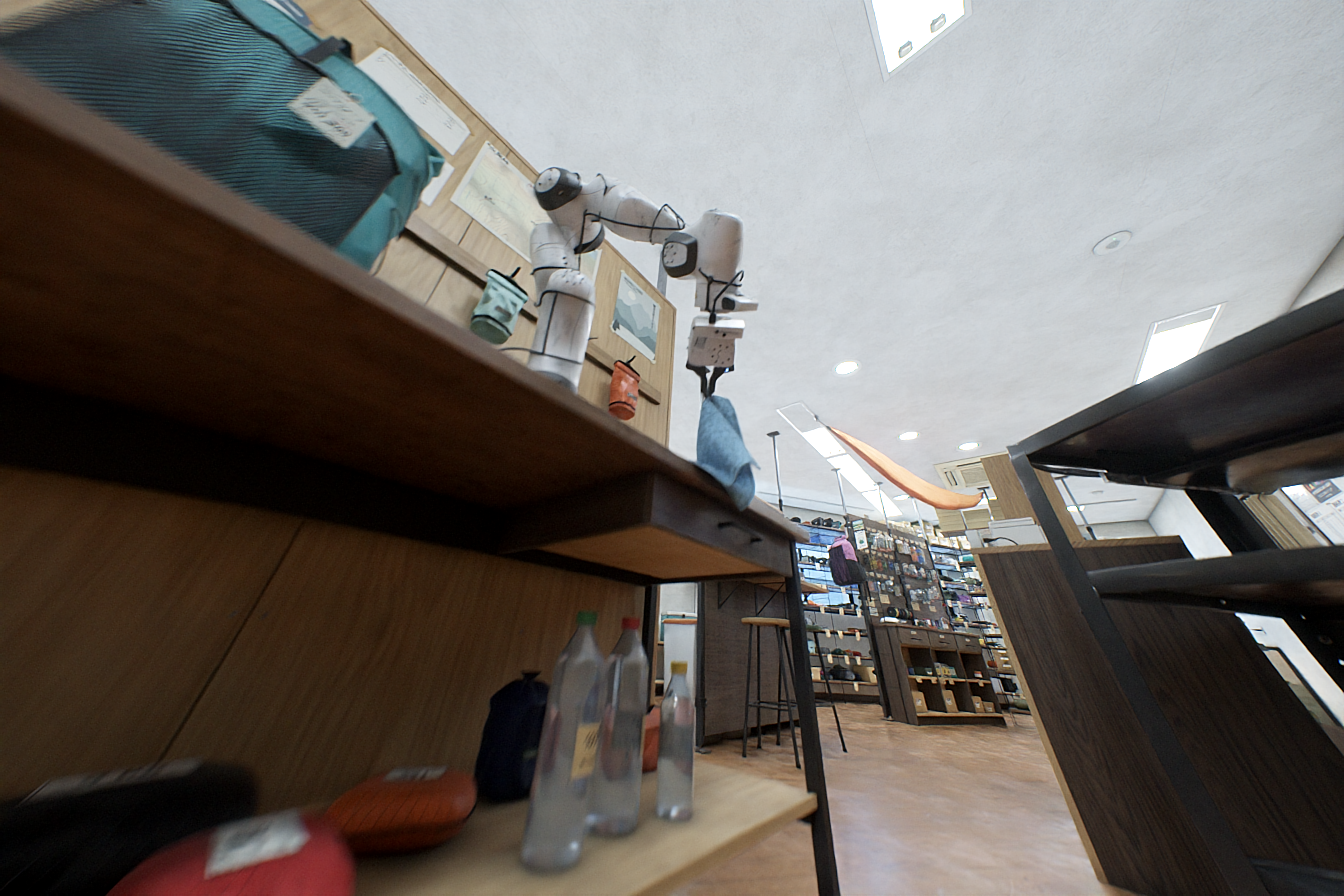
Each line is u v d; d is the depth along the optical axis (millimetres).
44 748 486
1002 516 4536
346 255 559
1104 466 1144
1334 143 1714
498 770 637
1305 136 1691
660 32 1466
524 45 1522
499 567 935
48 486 531
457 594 849
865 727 3003
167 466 572
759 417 3809
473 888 415
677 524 655
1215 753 1047
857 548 4285
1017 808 1532
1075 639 1255
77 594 524
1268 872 716
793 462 4658
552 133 1773
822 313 2607
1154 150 1728
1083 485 4729
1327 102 1602
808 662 865
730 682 2270
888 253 2197
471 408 511
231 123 476
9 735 476
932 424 3738
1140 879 1044
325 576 697
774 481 5207
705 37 1471
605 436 560
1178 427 1036
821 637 5167
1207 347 2700
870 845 1107
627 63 1547
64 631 511
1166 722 823
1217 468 1009
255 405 536
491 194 1276
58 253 332
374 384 474
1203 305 2408
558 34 1489
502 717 676
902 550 4617
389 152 599
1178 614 1159
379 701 704
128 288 360
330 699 660
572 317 778
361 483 735
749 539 833
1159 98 1582
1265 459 956
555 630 998
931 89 1569
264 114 462
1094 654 1220
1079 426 1012
